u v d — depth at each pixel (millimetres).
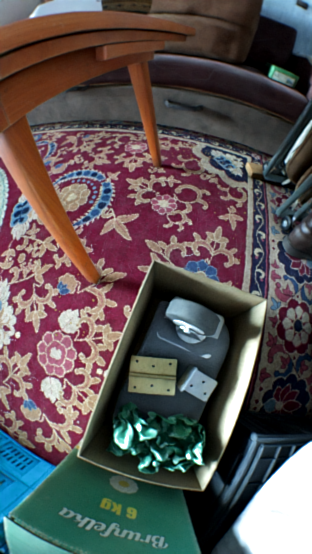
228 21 250
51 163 644
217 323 253
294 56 456
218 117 631
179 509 131
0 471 143
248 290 500
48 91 142
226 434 210
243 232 570
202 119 659
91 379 387
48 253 493
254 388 404
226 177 664
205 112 624
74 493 110
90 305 452
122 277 485
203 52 416
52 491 95
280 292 506
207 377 299
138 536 67
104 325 437
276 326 468
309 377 416
